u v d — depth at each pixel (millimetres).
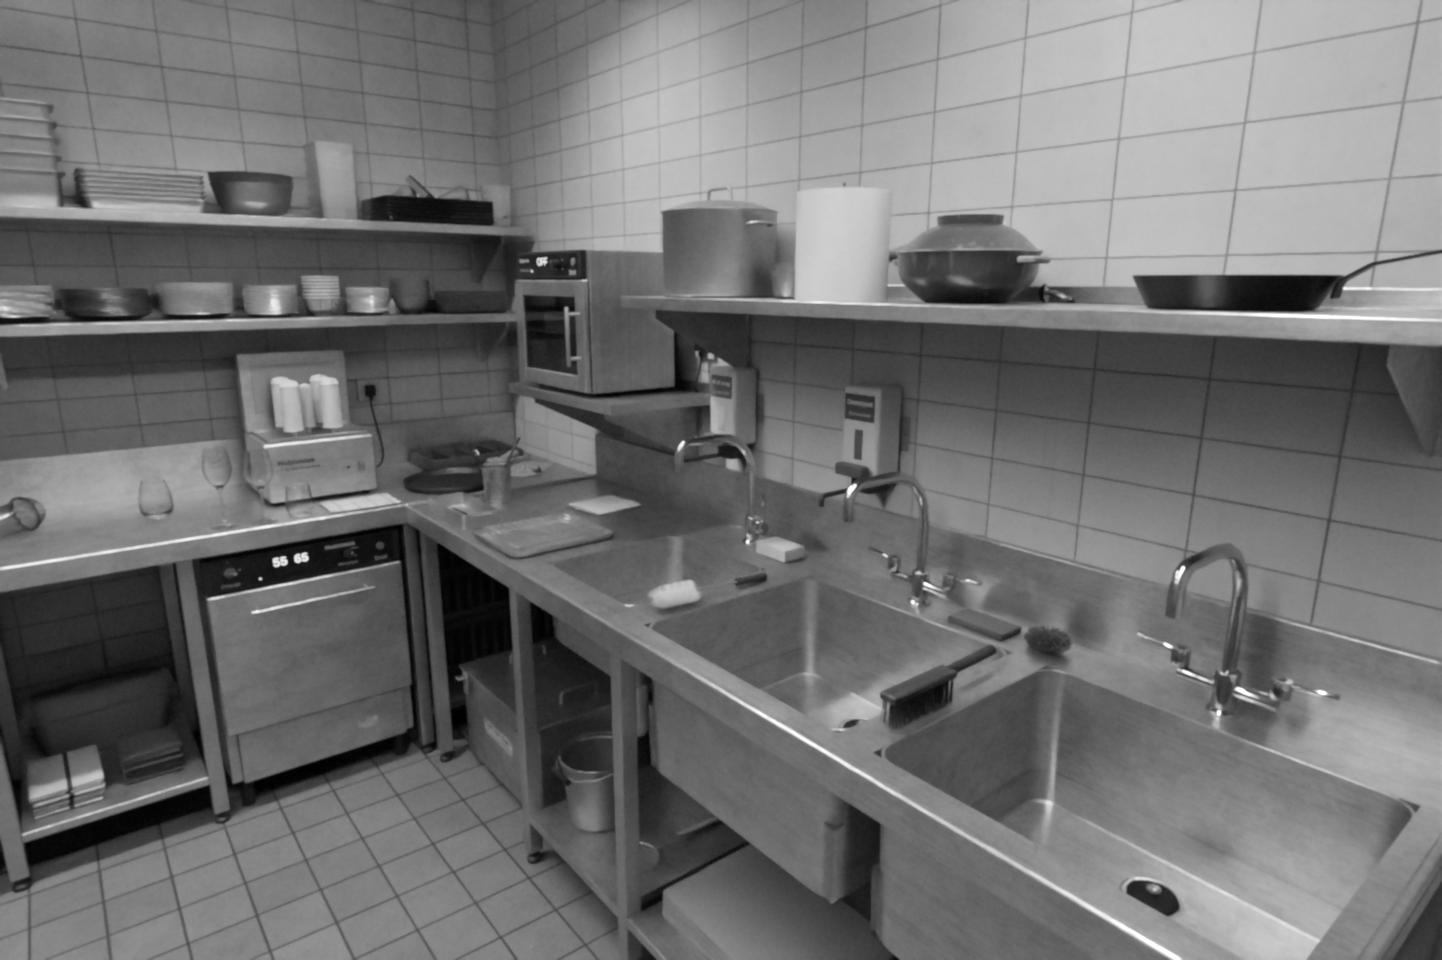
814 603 2025
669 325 2151
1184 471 1469
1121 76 1456
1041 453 1677
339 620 2592
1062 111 1545
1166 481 1495
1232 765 1327
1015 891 1016
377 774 2747
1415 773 1220
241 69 2745
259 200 2618
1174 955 875
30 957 2003
